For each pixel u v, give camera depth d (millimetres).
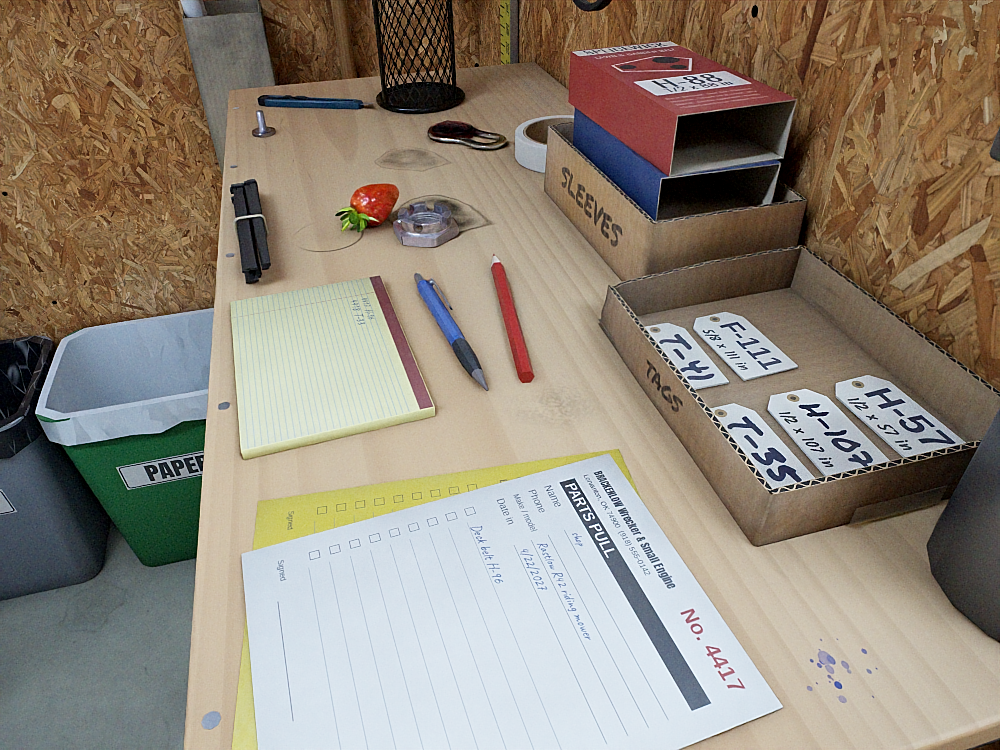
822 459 352
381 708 260
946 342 392
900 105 394
